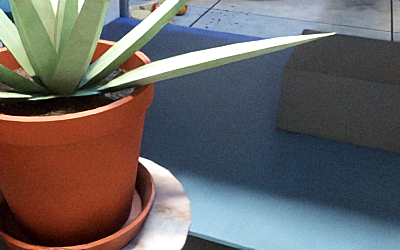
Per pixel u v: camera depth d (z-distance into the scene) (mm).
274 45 330
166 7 395
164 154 1019
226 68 1423
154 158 1005
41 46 373
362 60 1081
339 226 836
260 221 842
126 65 480
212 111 1189
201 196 899
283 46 333
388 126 1020
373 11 2741
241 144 1060
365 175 969
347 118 1046
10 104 416
